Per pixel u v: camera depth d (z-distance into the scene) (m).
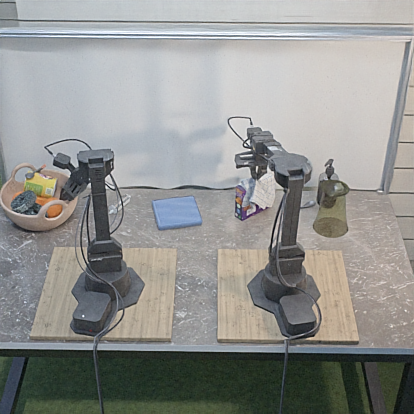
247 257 2.408
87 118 2.569
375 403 2.687
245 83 2.494
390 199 2.805
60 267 2.367
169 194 2.710
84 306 2.152
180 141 2.637
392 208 2.646
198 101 2.545
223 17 2.387
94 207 2.114
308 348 2.127
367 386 2.767
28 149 2.661
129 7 2.372
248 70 2.466
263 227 2.558
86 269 2.237
